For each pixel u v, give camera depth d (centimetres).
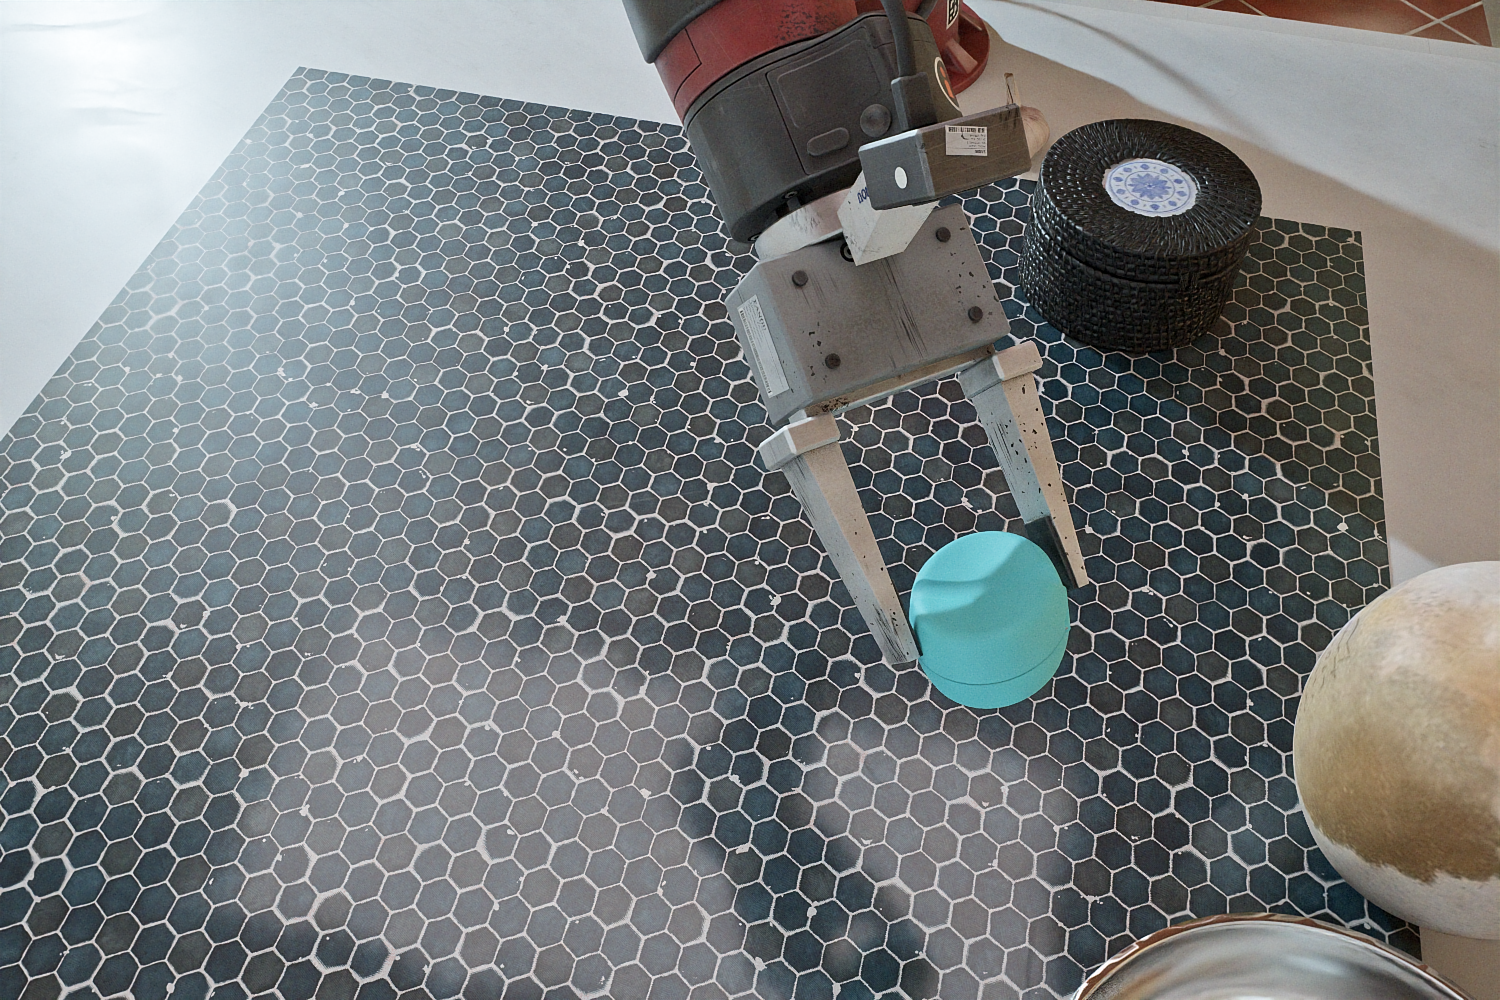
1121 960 61.3
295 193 106.9
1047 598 49.7
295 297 99.2
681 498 87.4
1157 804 74.0
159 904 69.7
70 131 111.9
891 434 91.2
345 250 102.6
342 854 71.5
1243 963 65.1
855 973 67.8
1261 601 82.8
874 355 50.6
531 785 74.2
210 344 95.9
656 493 87.7
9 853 71.4
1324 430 91.9
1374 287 101.4
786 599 82.4
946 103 50.1
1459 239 105.1
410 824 72.7
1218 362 96.0
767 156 50.2
